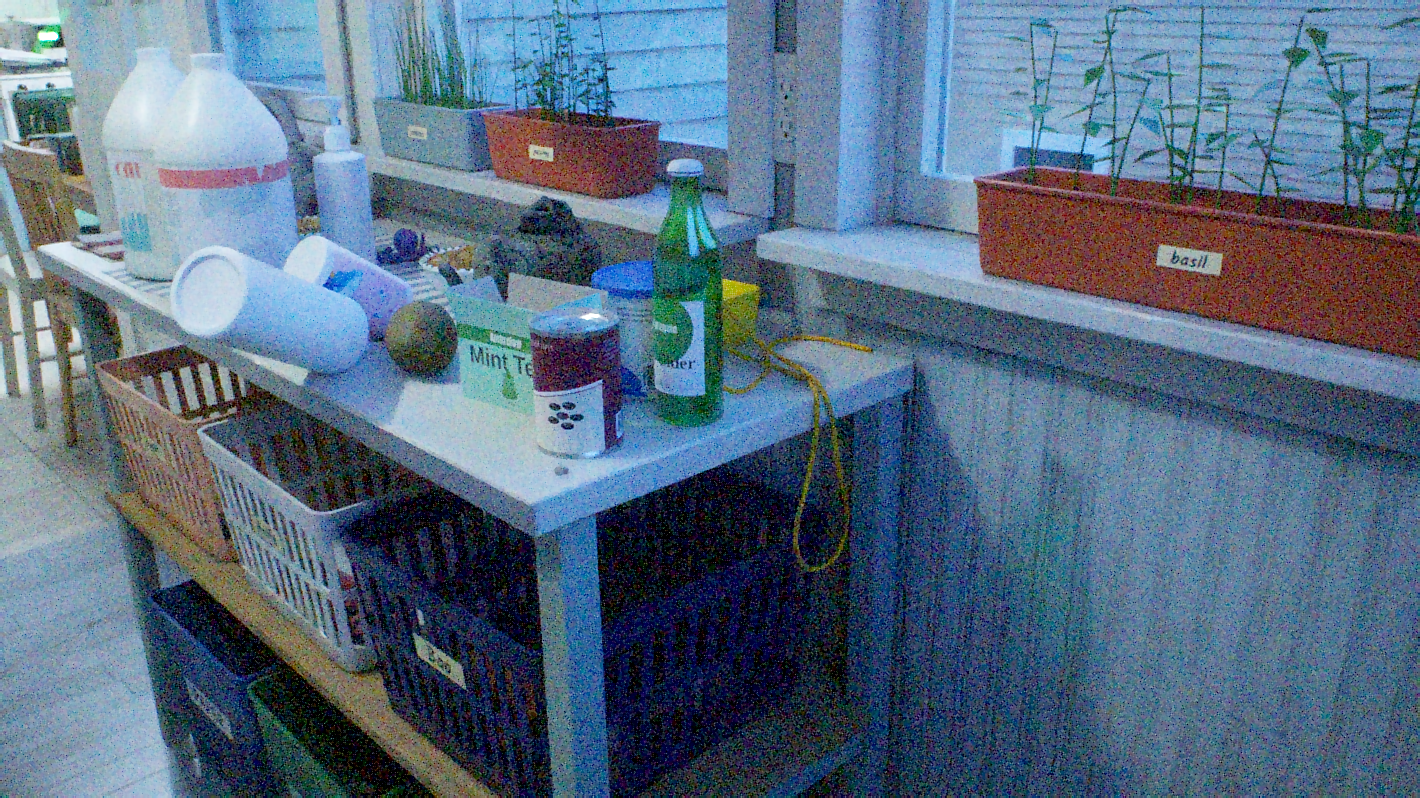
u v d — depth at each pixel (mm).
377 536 1312
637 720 1318
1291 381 923
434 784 1227
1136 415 1041
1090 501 1097
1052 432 1109
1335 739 981
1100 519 1094
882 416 1208
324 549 1332
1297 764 1011
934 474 1228
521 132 1497
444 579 1382
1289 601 980
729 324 1232
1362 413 890
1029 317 1083
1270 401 939
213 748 1964
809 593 1306
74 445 3428
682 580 1483
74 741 2103
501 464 971
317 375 1193
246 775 1863
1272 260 855
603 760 1042
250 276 1012
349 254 1237
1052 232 980
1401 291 798
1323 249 826
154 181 1513
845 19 1155
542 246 1278
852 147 1212
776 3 1227
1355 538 928
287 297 1060
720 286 1016
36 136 3522
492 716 1139
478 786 1219
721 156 1434
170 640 1945
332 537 1324
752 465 1435
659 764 1207
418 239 1793
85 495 3102
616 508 1546
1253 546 992
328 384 1166
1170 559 1052
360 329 1175
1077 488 1104
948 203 1209
